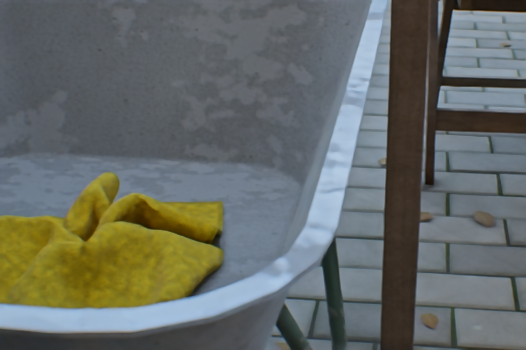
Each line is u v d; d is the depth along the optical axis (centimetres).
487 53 285.2
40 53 115.0
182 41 113.4
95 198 91.9
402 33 115.0
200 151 114.1
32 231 86.8
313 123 109.1
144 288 83.9
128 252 84.7
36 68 115.1
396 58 116.3
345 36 107.8
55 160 114.5
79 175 110.3
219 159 113.9
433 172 191.5
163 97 114.0
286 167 111.1
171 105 114.0
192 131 114.0
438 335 139.4
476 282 154.6
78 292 81.6
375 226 173.2
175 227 90.4
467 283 154.3
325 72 109.3
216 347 40.6
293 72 112.1
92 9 114.0
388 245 126.5
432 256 162.7
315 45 111.0
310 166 105.5
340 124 56.1
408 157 121.3
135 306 82.2
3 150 114.2
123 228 84.9
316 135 107.5
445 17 183.9
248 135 113.4
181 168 112.8
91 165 113.2
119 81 114.3
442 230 172.2
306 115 110.3
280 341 137.3
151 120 114.3
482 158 205.2
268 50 112.6
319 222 43.6
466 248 165.7
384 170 198.7
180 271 83.7
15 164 113.1
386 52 284.4
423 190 189.7
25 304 77.9
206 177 110.4
